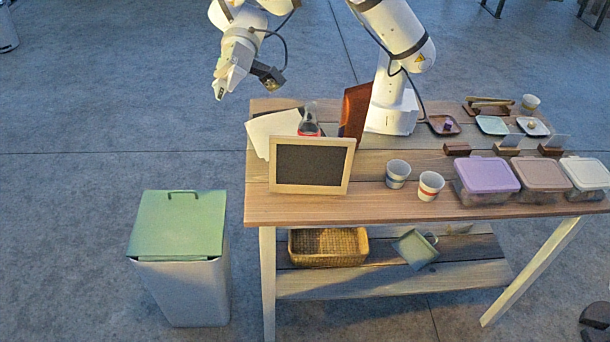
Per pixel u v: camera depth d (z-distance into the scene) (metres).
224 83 0.743
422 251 1.298
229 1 0.714
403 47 0.752
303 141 0.730
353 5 0.694
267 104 1.078
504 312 1.283
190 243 1.021
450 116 1.065
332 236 1.322
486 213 0.827
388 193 0.855
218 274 1.062
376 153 0.952
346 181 0.806
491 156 0.972
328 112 1.067
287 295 1.158
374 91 0.980
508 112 1.104
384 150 0.962
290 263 1.241
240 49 0.724
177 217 1.082
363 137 0.995
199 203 1.124
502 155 0.975
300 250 1.274
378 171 0.906
